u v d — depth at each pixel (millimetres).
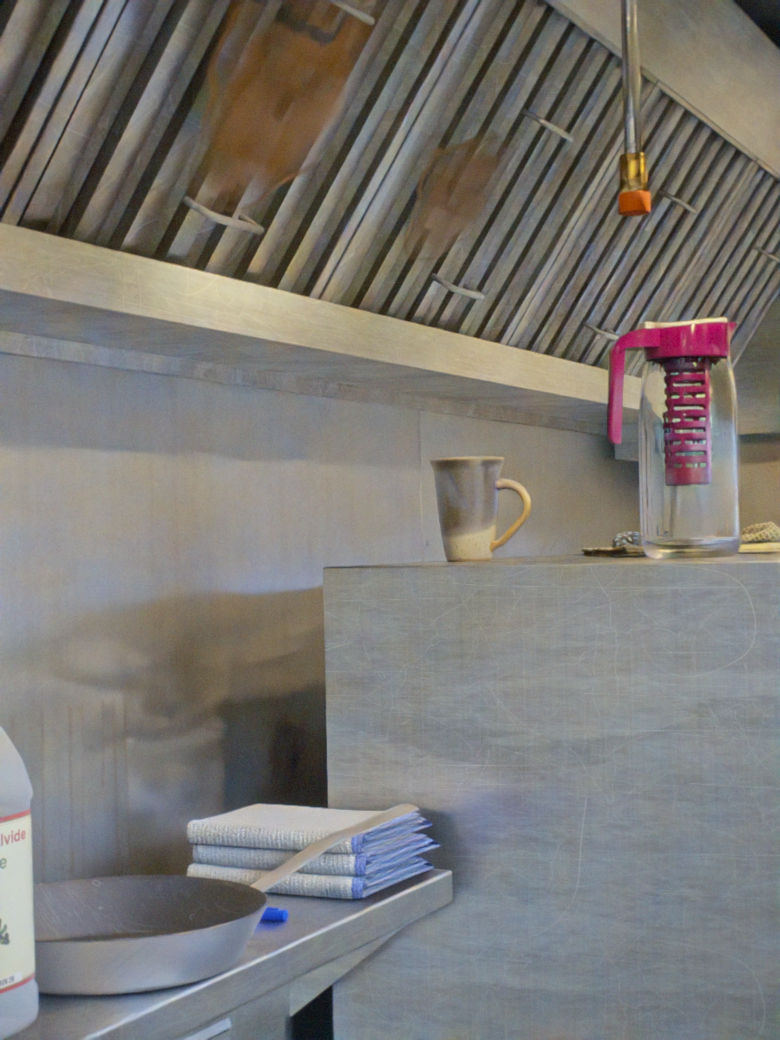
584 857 1809
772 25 2620
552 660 1824
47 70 1371
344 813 1829
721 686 1745
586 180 2355
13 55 1351
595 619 1803
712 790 1749
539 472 3049
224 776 2067
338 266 1919
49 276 1471
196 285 1684
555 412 2983
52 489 1776
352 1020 1928
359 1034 1924
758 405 3415
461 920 1870
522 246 2305
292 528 2233
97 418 1850
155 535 1946
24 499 1734
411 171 1967
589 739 1806
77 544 1812
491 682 1854
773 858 1723
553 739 1823
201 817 2018
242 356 1968
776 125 2802
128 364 1881
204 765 2027
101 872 1837
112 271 1556
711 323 1955
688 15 2280
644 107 2348
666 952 1771
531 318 2496
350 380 2296
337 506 2348
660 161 2554
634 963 1786
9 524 1711
